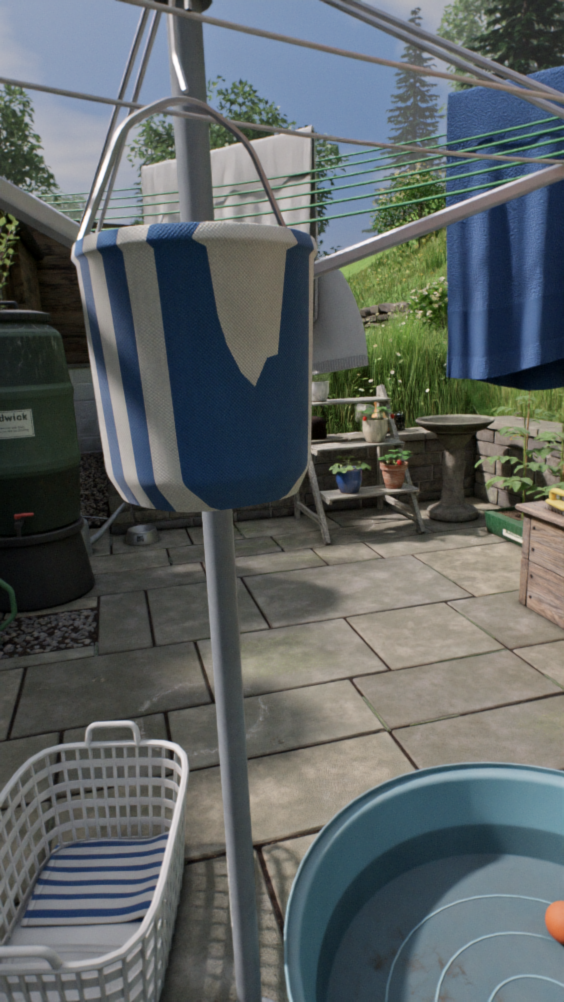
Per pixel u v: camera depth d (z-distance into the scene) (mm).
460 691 1939
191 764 1649
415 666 2111
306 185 1118
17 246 5111
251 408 387
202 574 3053
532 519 2428
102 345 392
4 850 1189
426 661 2130
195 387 373
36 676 2140
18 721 1878
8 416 2497
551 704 1850
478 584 2784
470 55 645
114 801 1371
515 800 1295
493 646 2214
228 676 807
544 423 3793
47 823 1466
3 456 2528
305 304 404
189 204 675
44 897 1243
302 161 1118
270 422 397
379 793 1259
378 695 1936
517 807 1294
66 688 2054
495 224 975
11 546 2631
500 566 2993
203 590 2848
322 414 4456
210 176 680
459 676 2026
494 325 1005
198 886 1272
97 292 381
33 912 1212
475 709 1844
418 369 4688
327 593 2754
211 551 769
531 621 2398
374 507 4173
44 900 1236
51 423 2605
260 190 1092
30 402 2526
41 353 2547
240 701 824
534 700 1884
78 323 6728
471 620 2435
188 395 374
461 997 1029
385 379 4653
